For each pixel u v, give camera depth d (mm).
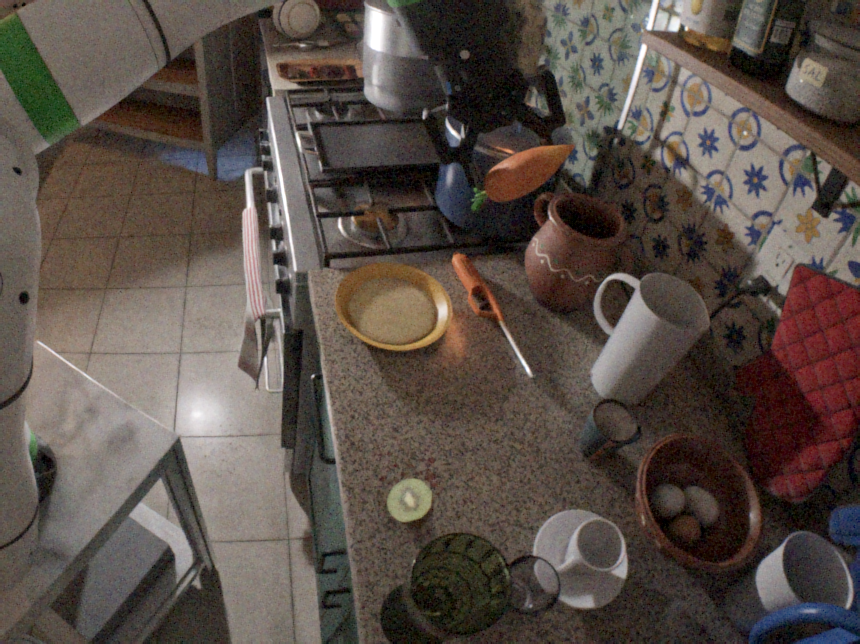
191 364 1764
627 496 448
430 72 1212
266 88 3782
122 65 423
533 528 449
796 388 347
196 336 1875
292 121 1339
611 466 487
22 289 283
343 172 1160
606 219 671
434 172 1074
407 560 450
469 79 419
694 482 416
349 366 690
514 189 459
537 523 453
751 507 338
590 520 391
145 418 770
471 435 570
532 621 362
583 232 730
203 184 2752
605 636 324
